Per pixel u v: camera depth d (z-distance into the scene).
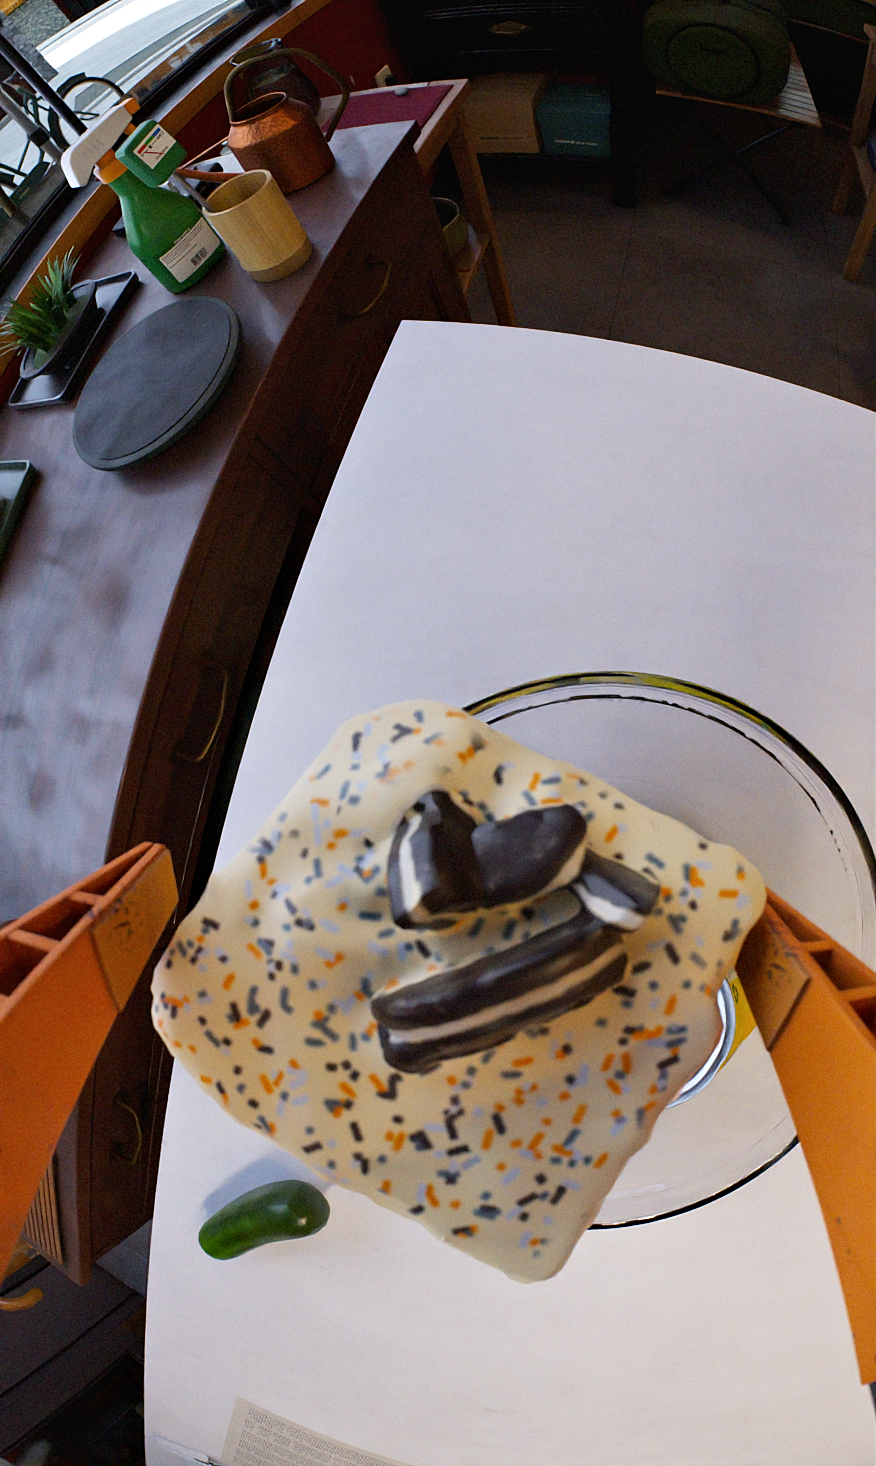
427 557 0.378
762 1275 0.254
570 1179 0.067
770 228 1.192
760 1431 0.199
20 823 0.451
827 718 0.307
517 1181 0.067
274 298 0.460
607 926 0.072
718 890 0.079
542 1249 0.062
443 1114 0.073
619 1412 0.246
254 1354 0.326
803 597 0.319
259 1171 0.352
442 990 0.069
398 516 0.387
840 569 0.314
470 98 1.070
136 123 0.547
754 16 0.554
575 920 0.078
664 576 0.341
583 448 0.363
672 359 0.356
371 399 0.406
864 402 1.089
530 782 0.091
